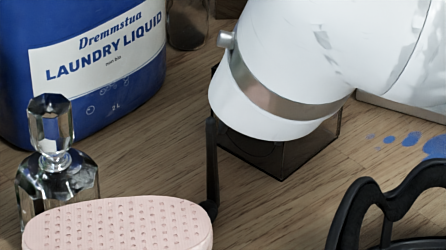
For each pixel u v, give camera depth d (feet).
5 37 2.484
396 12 1.641
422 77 1.689
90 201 2.111
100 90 2.704
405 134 2.810
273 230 2.504
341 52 1.668
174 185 2.628
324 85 1.764
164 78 2.950
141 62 2.785
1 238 2.467
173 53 3.100
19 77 2.551
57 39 2.513
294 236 2.489
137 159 2.707
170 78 2.998
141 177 2.651
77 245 2.010
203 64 3.057
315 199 2.595
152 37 2.782
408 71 1.683
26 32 2.466
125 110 2.826
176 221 2.069
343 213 2.186
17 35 2.471
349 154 2.738
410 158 2.729
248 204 2.577
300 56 1.701
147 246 2.012
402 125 2.841
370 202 2.235
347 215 2.213
